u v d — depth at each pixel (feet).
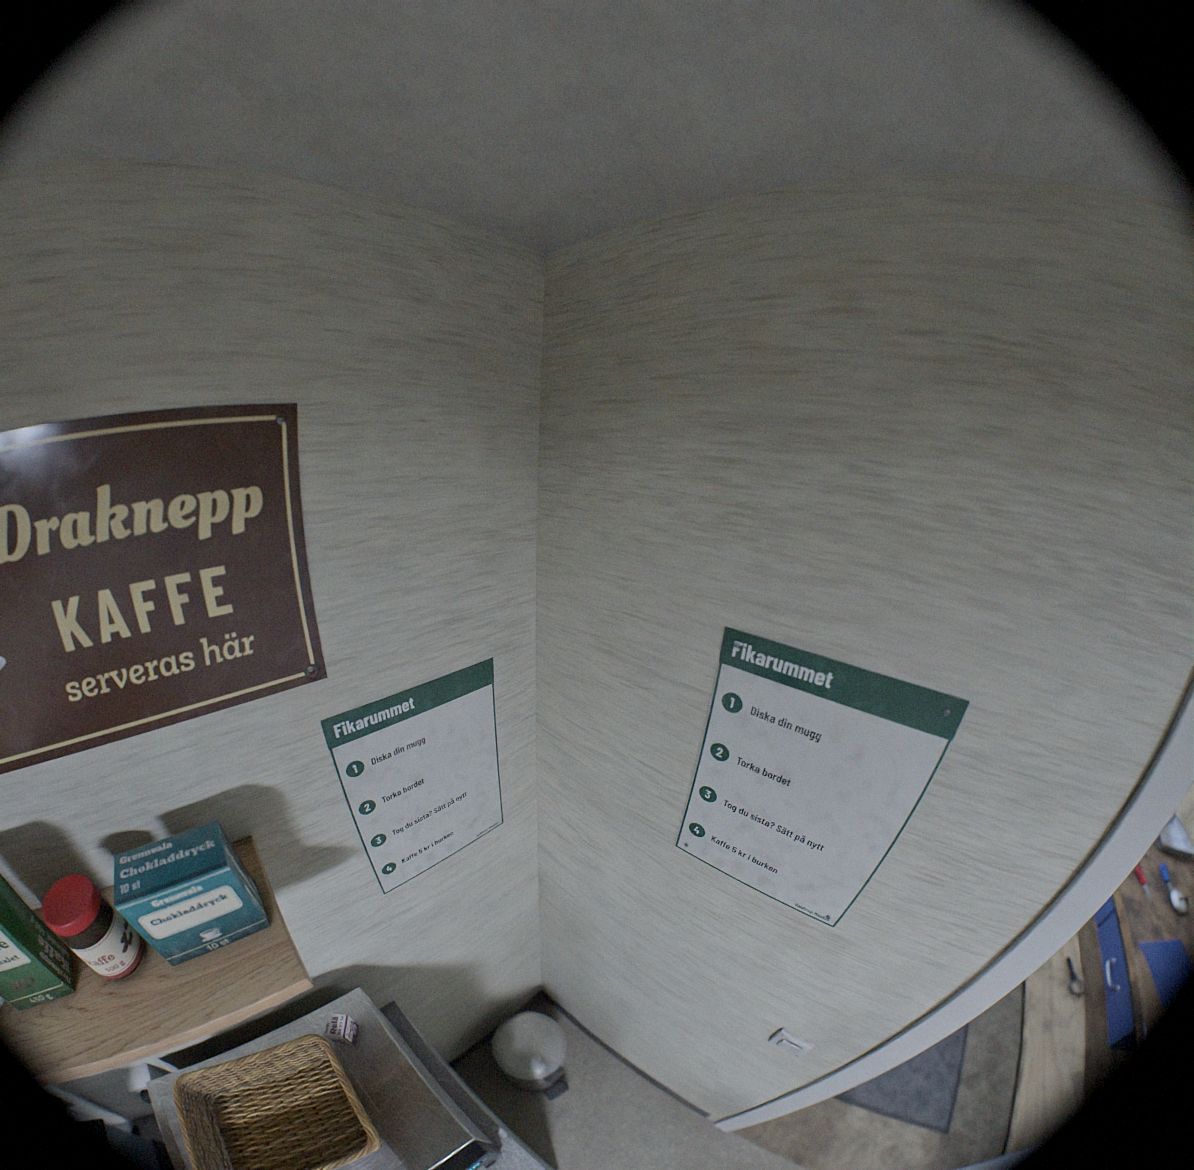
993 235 0.641
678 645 1.808
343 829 1.723
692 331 1.460
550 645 2.414
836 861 1.381
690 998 2.171
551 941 3.417
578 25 0.474
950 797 1.050
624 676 2.063
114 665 0.905
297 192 0.959
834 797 1.377
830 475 1.242
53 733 0.718
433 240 1.418
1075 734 0.722
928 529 1.046
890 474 1.101
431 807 2.134
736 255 1.250
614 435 1.827
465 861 2.454
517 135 0.917
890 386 1.034
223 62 0.339
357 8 0.335
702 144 0.905
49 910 0.424
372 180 1.070
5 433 0.504
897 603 1.154
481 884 2.638
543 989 4.059
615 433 1.821
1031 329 0.666
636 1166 1.843
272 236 0.970
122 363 0.758
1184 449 0.377
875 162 0.754
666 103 0.739
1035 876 0.769
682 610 1.763
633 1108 2.585
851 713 1.305
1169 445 0.416
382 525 1.634
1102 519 0.631
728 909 1.833
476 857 2.530
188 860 0.830
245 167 0.783
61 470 0.684
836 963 1.386
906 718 1.160
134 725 0.966
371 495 1.567
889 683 1.196
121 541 0.885
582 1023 3.599
